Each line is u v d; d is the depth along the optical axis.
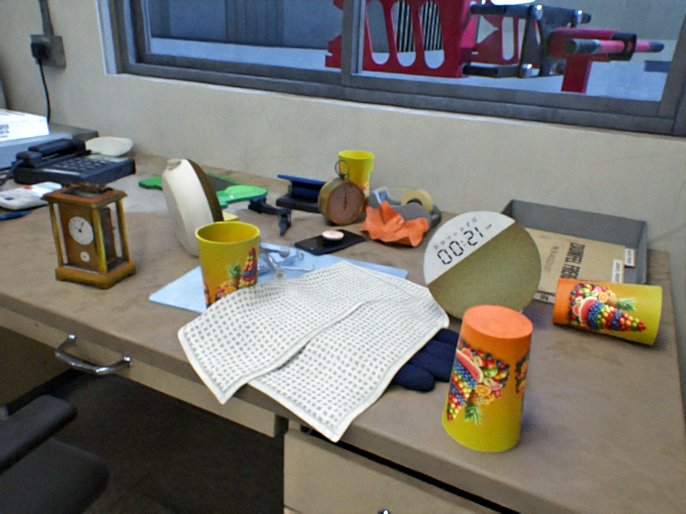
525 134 1.123
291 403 0.595
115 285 0.832
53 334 0.830
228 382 0.627
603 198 1.097
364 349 0.646
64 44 1.627
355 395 0.607
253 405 0.680
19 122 1.515
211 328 0.677
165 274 0.875
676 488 0.512
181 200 0.885
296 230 1.089
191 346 0.669
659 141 1.021
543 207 1.127
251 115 1.411
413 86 1.263
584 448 0.554
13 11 1.675
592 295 0.740
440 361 0.644
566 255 1.006
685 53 1.016
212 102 1.454
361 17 1.303
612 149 1.061
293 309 0.721
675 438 0.575
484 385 0.519
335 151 1.334
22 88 1.775
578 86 1.766
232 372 0.635
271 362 0.648
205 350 0.666
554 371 0.676
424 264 0.776
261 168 1.453
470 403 0.532
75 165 1.294
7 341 1.459
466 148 1.186
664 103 1.056
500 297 0.749
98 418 1.640
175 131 1.545
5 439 0.624
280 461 1.512
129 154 1.596
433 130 1.206
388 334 0.683
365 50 1.755
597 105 1.108
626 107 1.086
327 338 0.663
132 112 1.595
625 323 0.721
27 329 0.859
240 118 1.430
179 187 0.888
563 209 1.111
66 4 1.571
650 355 0.722
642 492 0.505
